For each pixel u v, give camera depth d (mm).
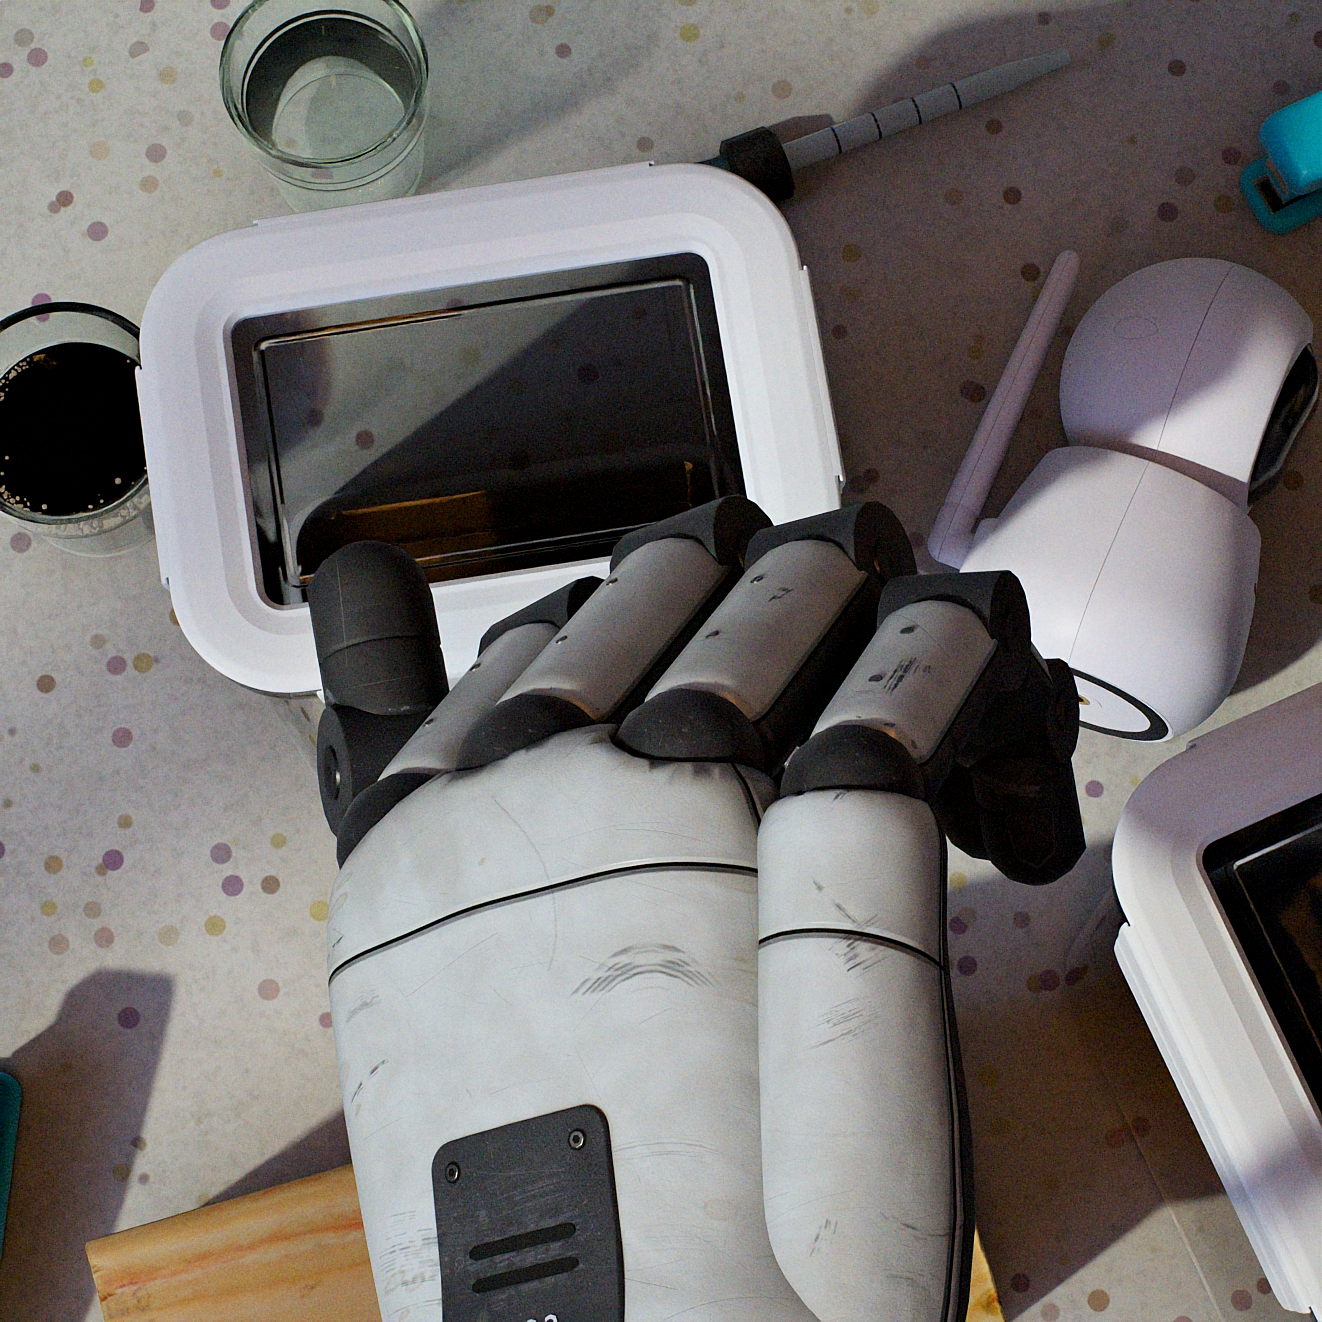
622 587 598
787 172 983
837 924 520
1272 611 974
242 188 1002
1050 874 606
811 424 778
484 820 550
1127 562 901
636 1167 520
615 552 625
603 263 791
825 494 775
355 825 579
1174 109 1005
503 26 1011
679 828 533
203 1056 950
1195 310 920
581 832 539
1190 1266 937
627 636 584
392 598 634
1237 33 1010
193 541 773
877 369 989
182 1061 949
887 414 987
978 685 560
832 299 994
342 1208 851
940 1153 518
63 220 1000
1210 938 755
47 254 998
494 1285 528
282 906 958
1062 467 923
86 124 1006
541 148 1004
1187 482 913
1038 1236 939
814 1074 516
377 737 624
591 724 566
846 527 593
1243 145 1003
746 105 1006
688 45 1010
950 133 1004
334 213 790
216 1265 849
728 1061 521
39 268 997
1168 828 759
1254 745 763
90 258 997
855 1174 512
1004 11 1012
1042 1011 951
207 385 782
